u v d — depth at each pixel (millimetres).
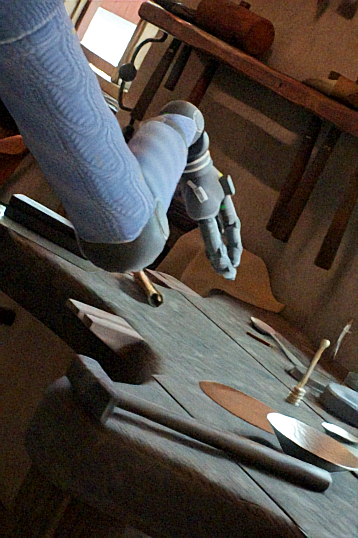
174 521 1741
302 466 1891
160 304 2509
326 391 2437
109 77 4779
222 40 3405
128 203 1897
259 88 3405
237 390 2224
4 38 1631
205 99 3572
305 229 3106
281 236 3000
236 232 2593
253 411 2147
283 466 1876
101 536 1819
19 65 1680
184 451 1785
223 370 2314
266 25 3330
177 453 1763
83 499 1749
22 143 3975
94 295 2399
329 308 2965
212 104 3541
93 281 2472
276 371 2508
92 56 4942
